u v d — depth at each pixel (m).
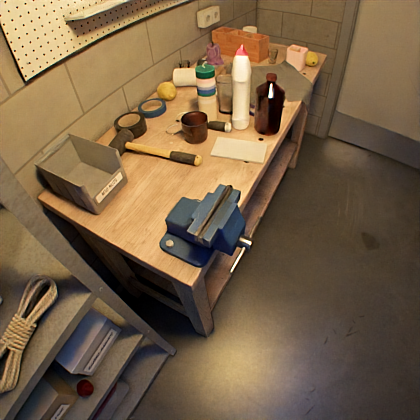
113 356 0.793
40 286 0.495
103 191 0.708
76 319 0.497
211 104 0.899
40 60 0.597
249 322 1.367
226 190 0.592
